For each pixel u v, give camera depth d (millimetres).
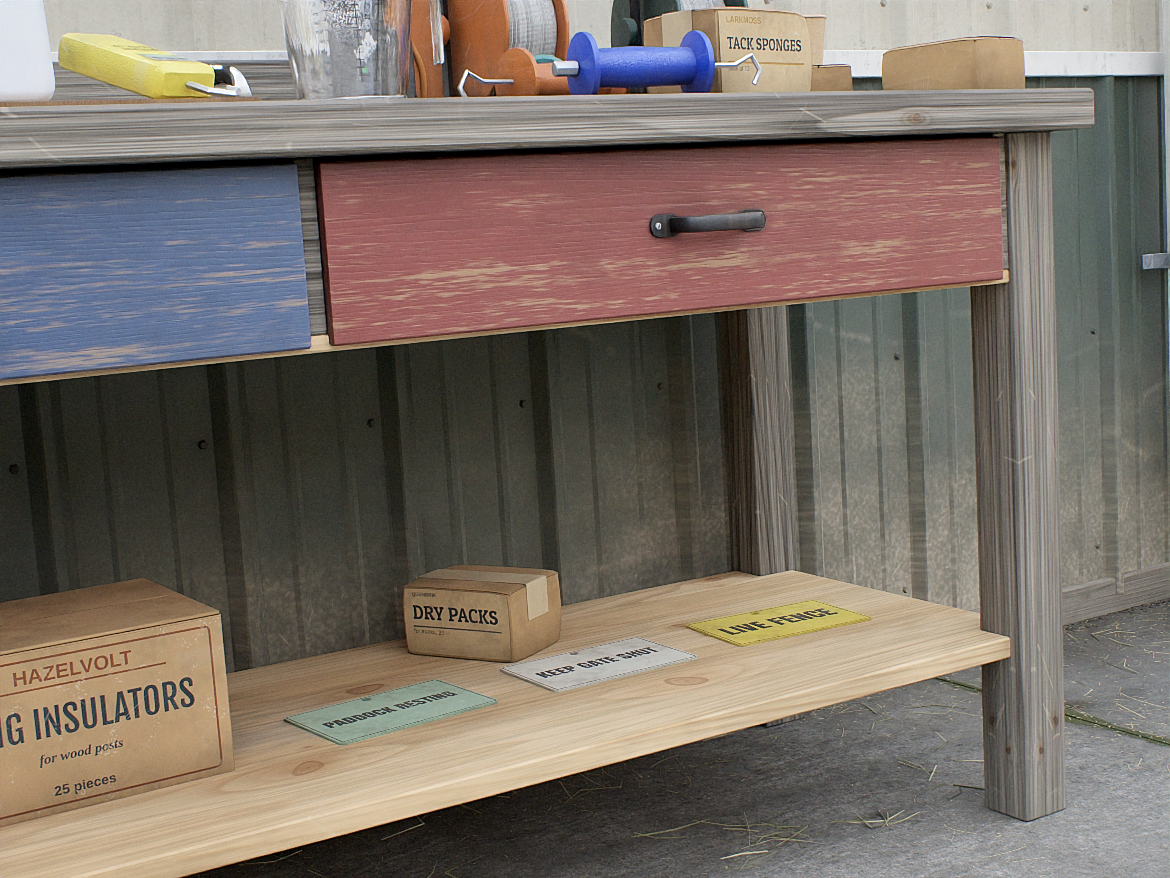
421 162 1473
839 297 1754
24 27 1289
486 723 1746
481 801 2161
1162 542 3000
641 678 1880
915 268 1793
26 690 1519
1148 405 2949
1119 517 2904
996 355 1917
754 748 2305
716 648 1988
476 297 1513
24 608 1680
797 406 2518
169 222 1358
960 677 2580
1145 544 2976
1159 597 2985
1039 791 1974
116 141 1296
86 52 1418
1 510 1913
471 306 1511
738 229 1618
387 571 2182
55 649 1531
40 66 1299
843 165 1728
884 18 2554
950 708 2427
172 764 1603
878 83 2558
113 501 1979
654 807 2100
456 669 1967
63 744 1542
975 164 1828
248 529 2055
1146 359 2937
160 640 1587
